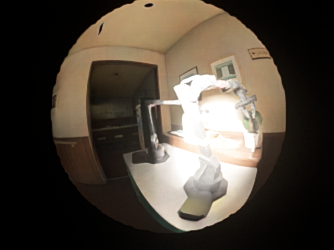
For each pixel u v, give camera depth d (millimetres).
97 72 1736
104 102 4633
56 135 429
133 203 664
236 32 416
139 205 648
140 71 2328
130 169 464
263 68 348
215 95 867
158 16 642
